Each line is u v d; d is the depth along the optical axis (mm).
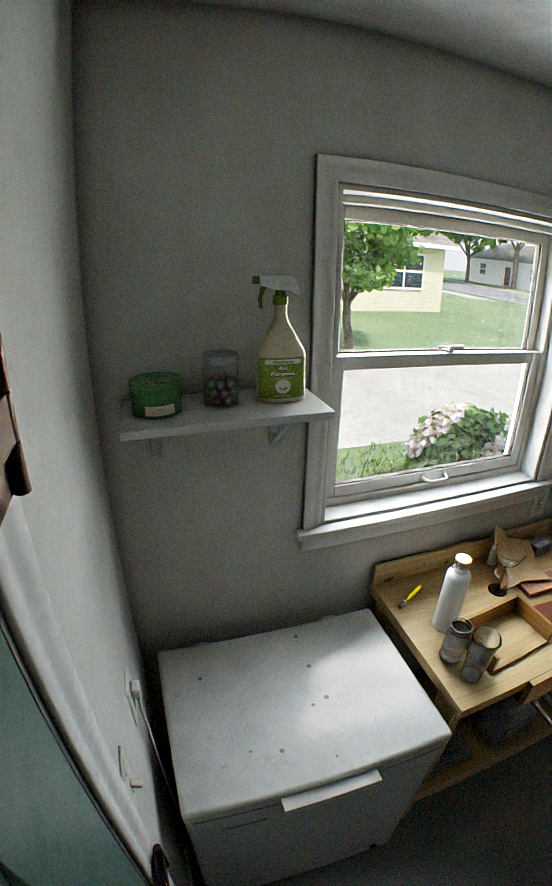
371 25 765
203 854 909
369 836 1174
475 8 636
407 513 1343
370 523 1301
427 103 890
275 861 1060
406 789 1046
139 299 918
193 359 1005
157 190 836
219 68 760
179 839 1210
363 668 1157
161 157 811
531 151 1003
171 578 1232
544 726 1480
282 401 965
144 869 477
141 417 881
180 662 1179
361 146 901
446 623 1208
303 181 905
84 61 688
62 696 322
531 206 1061
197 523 1182
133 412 897
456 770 1368
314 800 832
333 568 1387
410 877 1176
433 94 883
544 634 1149
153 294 923
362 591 1474
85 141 757
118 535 1131
